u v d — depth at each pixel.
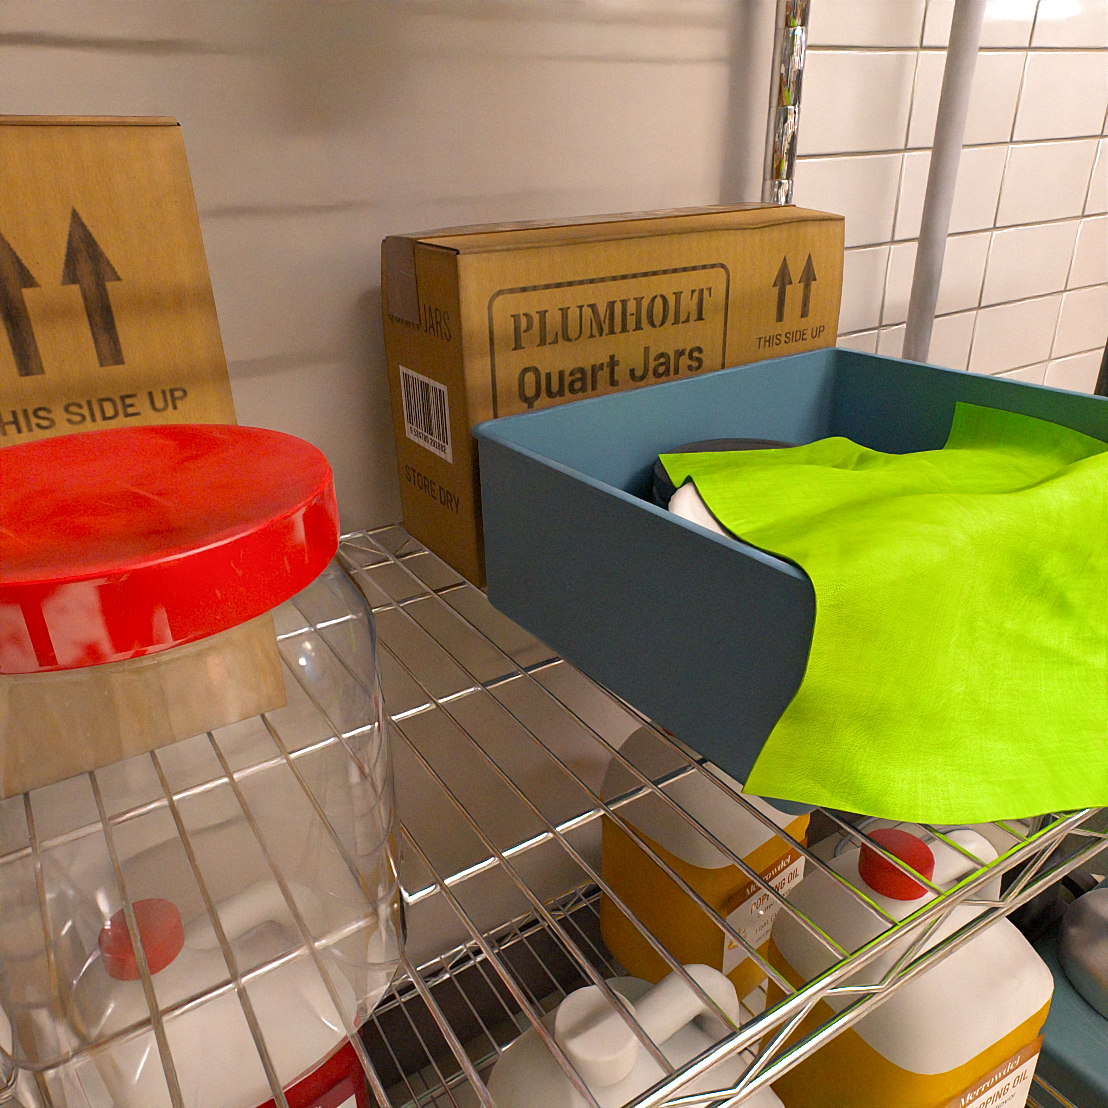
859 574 0.316
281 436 0.275
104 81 0.498
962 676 0.366
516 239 0.499
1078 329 1.089
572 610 0.453
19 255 0.320
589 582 0.433
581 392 0.541
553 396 0.531
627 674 0.428
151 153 0.331
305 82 0.550
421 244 0.503
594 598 0.433
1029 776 0.380
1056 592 0.399
